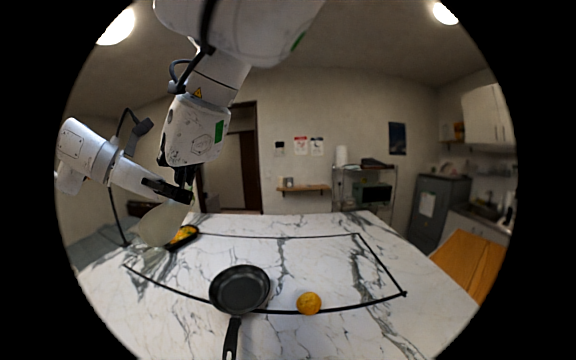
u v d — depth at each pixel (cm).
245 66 13.9
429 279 28.0
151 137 151.8
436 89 115.5
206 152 21.0
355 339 19.0
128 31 27.2
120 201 156.8
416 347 9.9
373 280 36.5
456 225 75.0
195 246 59.6
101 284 17.3
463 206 80.5
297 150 145.4
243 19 5.1
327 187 133.3
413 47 67.5
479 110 49.2
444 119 116.3
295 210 156.1
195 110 14.4
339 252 54.7
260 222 89.1
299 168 148.4
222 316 26.9
